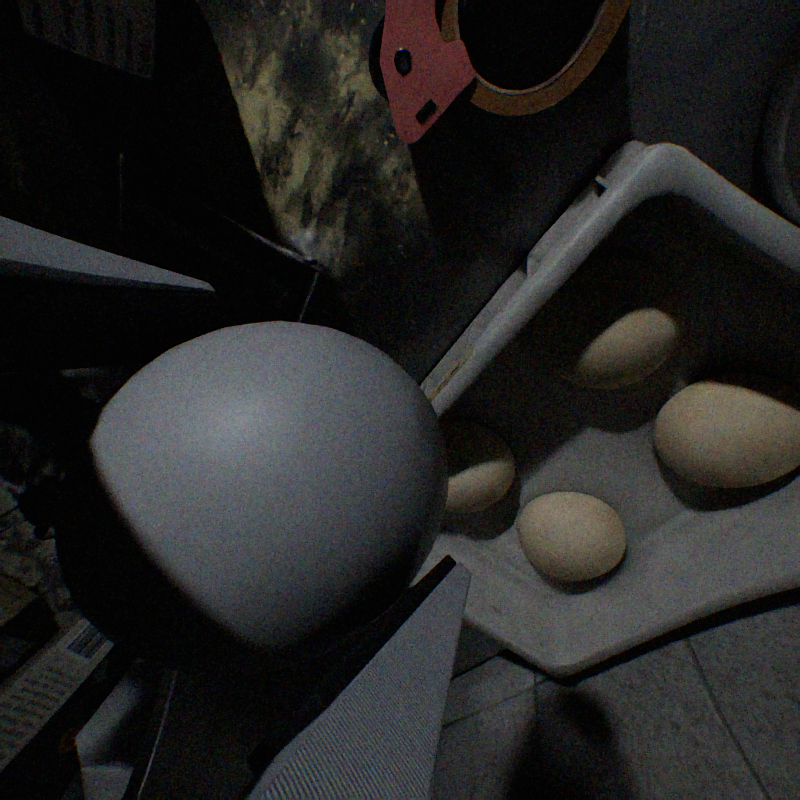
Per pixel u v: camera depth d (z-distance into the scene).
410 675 0.051
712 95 0.302
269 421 0.060
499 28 0.303
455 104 0.324
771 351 0.360
